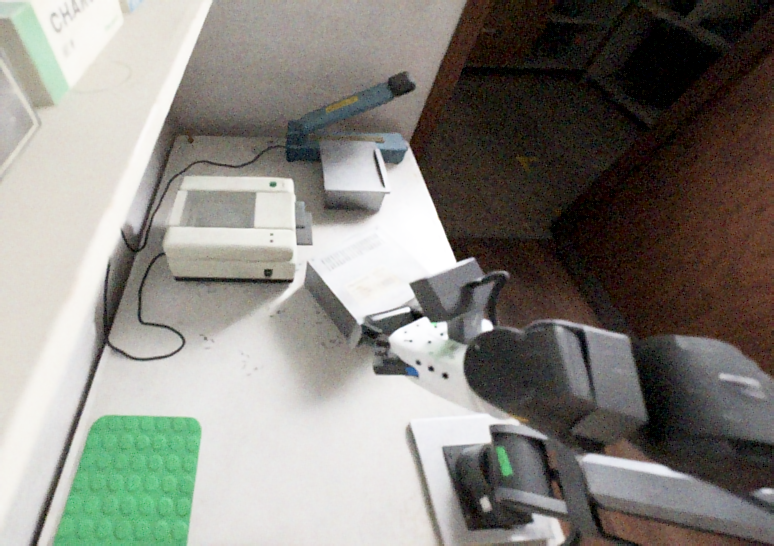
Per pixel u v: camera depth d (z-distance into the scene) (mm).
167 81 266
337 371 649
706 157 1123
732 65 1093
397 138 1030
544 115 2524
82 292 153
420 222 896
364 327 468
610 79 2722
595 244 1497
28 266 153
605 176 1512
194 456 556
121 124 226
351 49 1010
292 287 765
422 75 1066
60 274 151
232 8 933
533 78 2896
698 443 204
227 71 1069
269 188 765
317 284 702
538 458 430
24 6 206
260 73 1072
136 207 865
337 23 957
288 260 690
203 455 559
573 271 1601
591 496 395
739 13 2103
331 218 901
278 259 684
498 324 329
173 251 670
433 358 348
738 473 207
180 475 540
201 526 503
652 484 374
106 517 506
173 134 1167
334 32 975
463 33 957
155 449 562
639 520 1046
